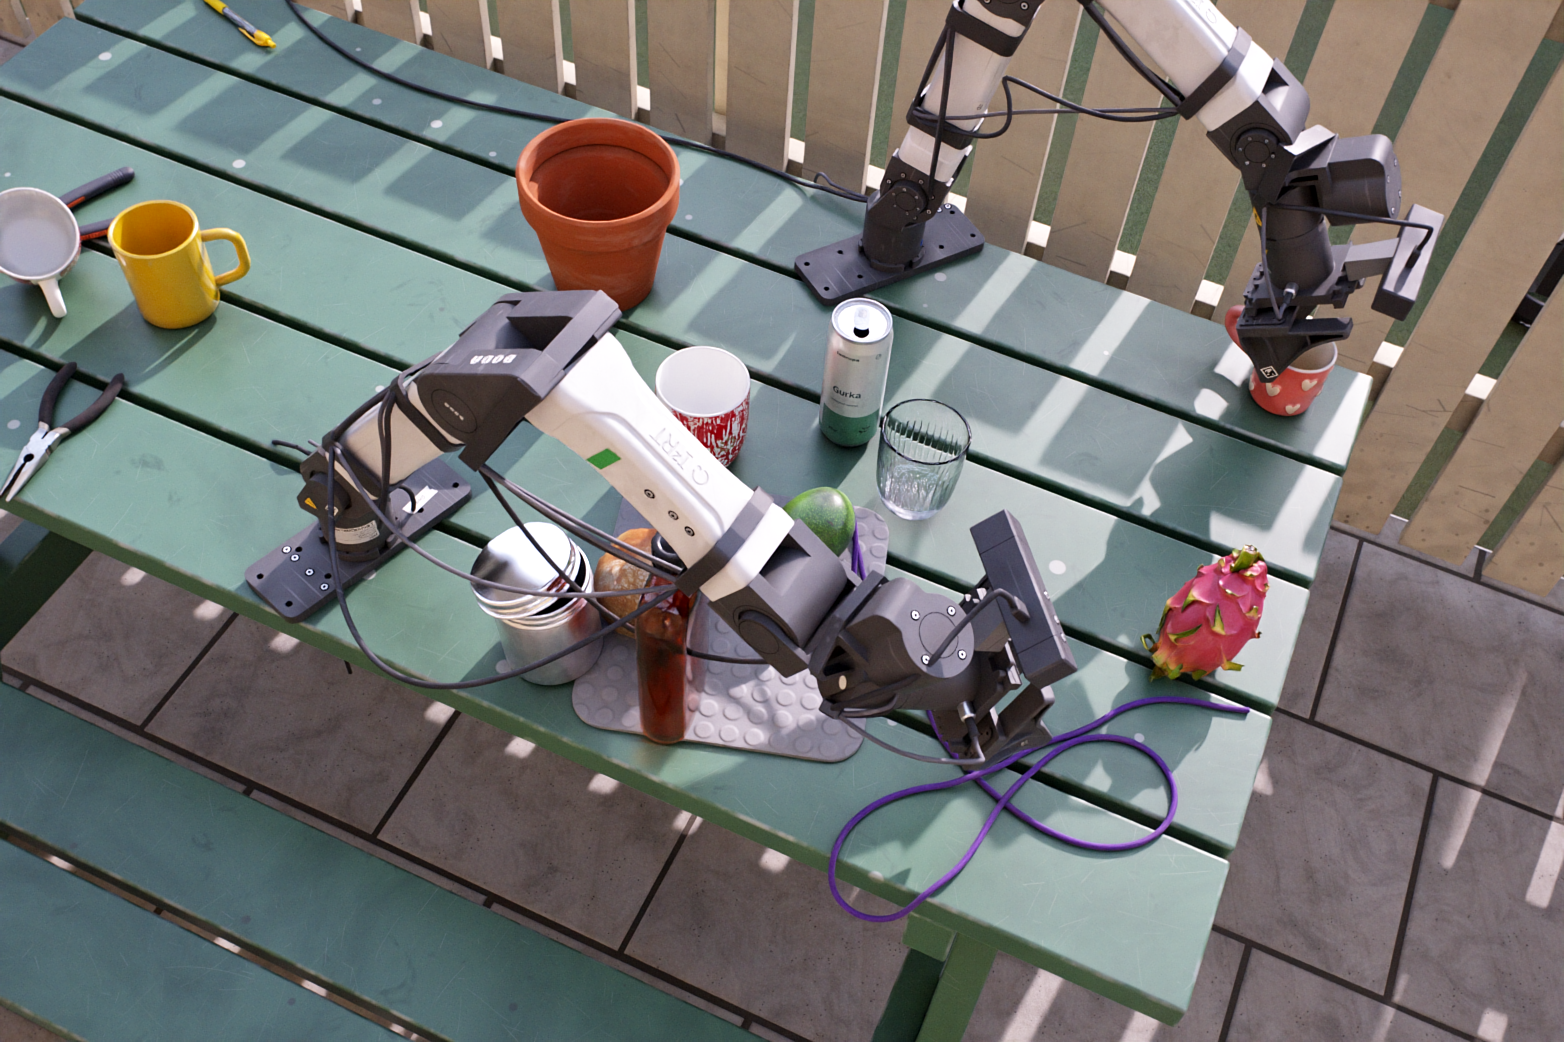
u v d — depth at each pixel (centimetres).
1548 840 205.0
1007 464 143.3
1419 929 196.2
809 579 102.2
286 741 201.5
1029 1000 187.3
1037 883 118.4
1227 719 128.3
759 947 189.1
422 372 101.8
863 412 138.4
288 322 149.1
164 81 167.9
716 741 123.4
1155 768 125.0
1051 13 185.8
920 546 136.9
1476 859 202.6
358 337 147.4
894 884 117.7
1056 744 125.8
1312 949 193.7
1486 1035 188.5
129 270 140.4
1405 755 211.4
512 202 160.0
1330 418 149.4
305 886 144.8
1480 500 214.2
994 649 106.0
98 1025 136.0
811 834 119.6
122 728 201.2
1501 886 200.5
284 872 145.5
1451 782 209.3
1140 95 189.0
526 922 189.1
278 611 127.6
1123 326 155.0
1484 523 217.0
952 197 220.8
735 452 138.4
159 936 141.1
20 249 147.8
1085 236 208.8
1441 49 169.0
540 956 142.3
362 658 127.9
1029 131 199.9
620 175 150.4
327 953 141.1
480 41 228.9
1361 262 133.9
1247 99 124.9
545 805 198.4
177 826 147.5
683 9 208.6
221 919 142.4
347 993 139.8
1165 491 142.5
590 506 137.1
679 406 141.7
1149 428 147.0
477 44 229.6
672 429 99.4
